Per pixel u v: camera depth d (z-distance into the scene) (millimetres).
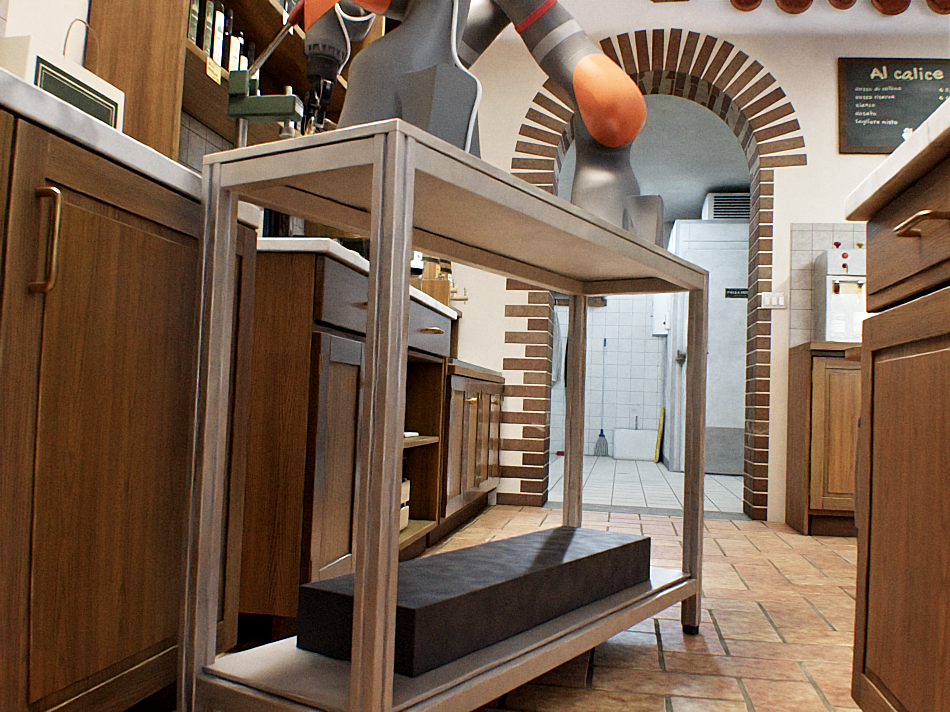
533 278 2096
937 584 980
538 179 4663
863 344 1341
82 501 1062
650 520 4240
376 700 1055
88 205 1064
